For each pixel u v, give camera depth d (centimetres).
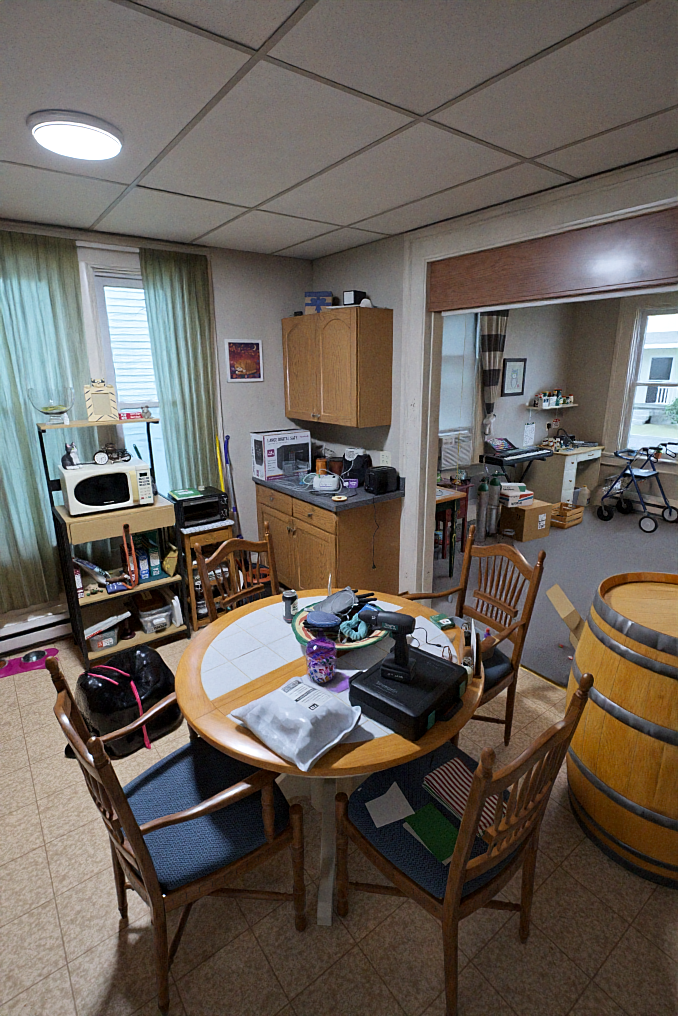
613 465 614.9
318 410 364.6
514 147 189.8
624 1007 141.5
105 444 297.6
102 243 302.3
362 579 345.3
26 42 125.9
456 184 228.6
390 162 203.4
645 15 118.1
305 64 136.0
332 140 182.6
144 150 189.1
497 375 546.7
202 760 167.3
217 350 360.9
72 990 146.7
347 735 136.9
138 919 165.3
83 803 209.5
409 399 330.0
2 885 176.6
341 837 154.7
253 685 163.2
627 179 207.1
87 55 131.3
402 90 149.8
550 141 184.8
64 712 122.5
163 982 136.0
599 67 138.8
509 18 119.1
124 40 125.4
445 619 200.5
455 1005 133.4
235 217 274.6
